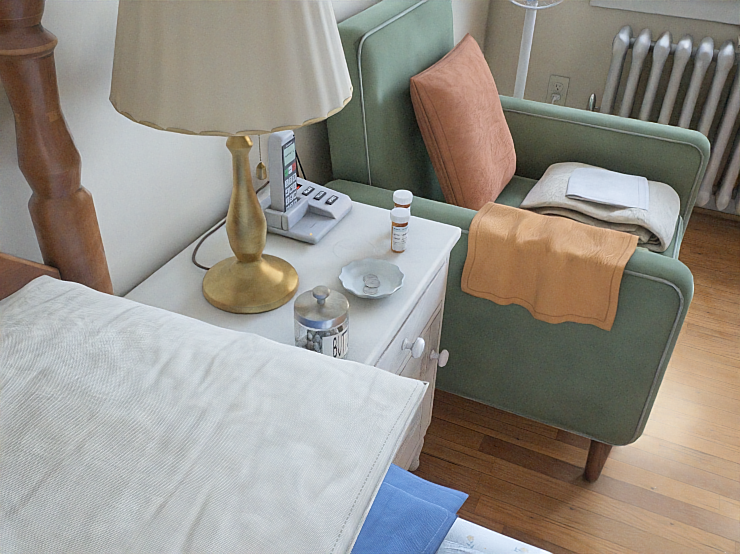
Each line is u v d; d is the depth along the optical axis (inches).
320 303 35.06
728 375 73.58
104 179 38.37
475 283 52.45
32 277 31.68
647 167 69.26
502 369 56.69
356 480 21.71
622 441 56.05
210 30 28.93
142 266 43.40
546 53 101.17
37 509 18.40
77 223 32.20
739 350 77.03
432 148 59.16
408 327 43.90
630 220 61.05
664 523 58.18
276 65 30.17
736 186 99.80
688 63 94.16
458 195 60.40
